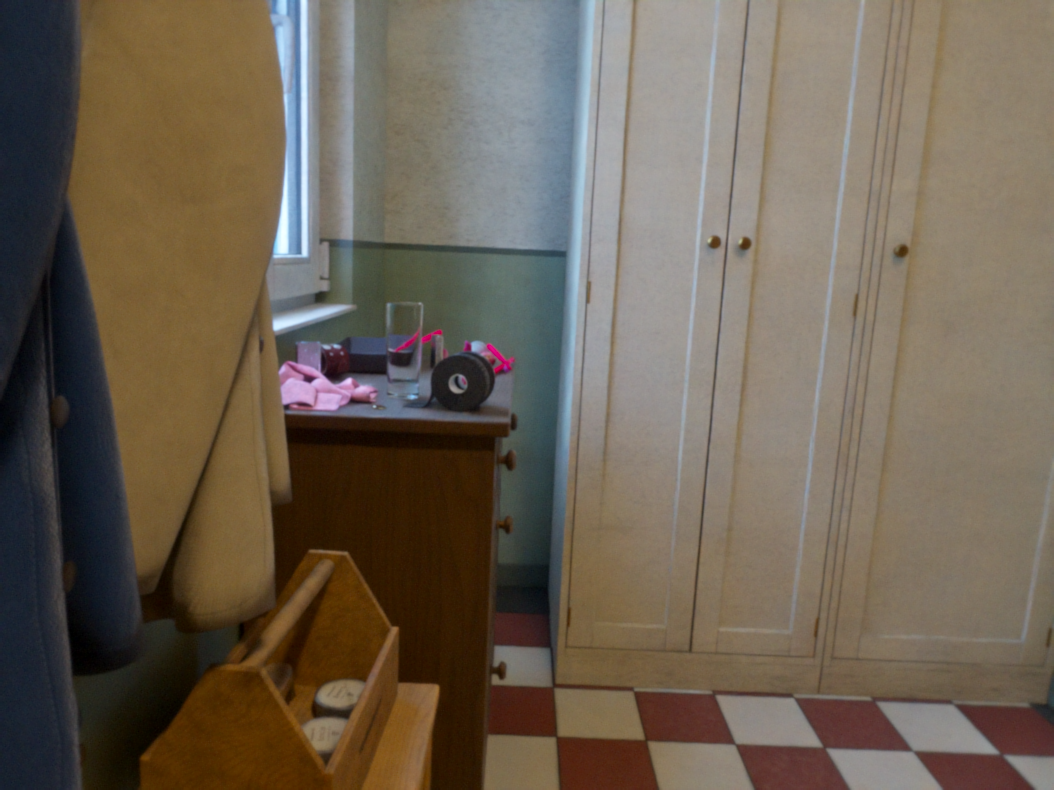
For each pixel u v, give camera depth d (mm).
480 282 2343
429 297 2352
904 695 1943
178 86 618
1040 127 1707
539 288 2346
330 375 1380
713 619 1909
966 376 1807
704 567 1885
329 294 1914
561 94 2247
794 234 1750
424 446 1123
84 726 775
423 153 2277
